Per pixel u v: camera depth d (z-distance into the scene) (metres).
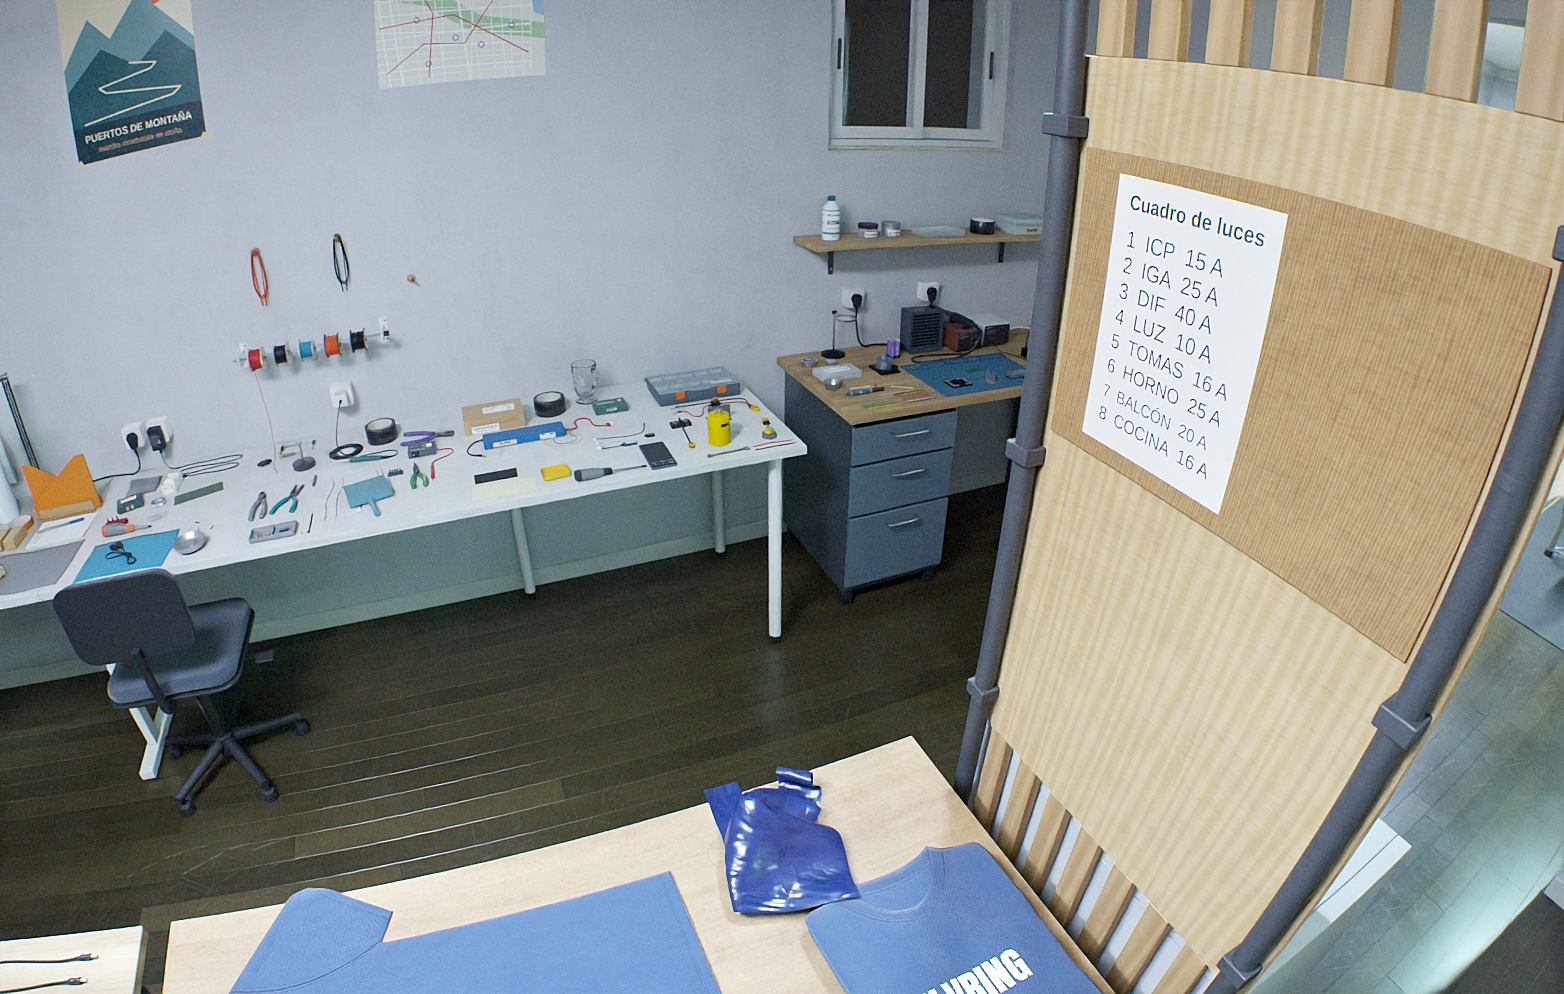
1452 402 0.484
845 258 2.850
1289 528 0.650
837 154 2.656
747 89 2.427
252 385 2.158
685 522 3.060
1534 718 2.105
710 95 2.389
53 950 0.730
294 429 2.276
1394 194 0.497
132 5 1.532
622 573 2.983
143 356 1.957
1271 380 0.643
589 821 1.956
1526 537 0.443
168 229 1.851
